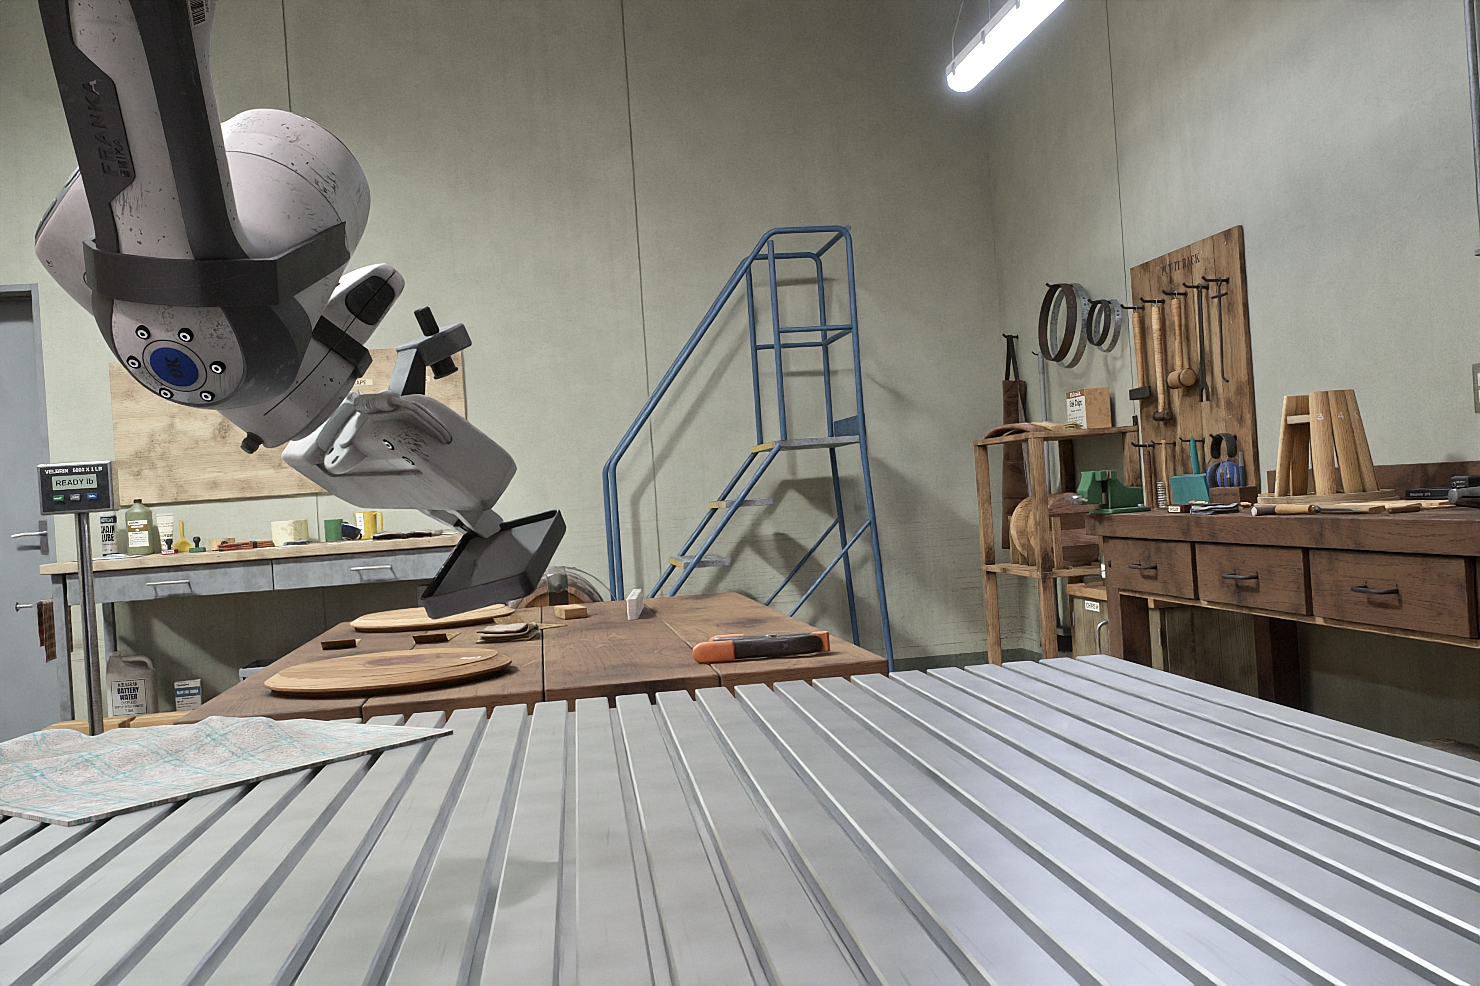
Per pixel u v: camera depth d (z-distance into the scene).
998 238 6.444
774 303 5.582
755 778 0.929
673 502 6.264
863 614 6.388
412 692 1.502
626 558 6.230
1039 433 5.026
